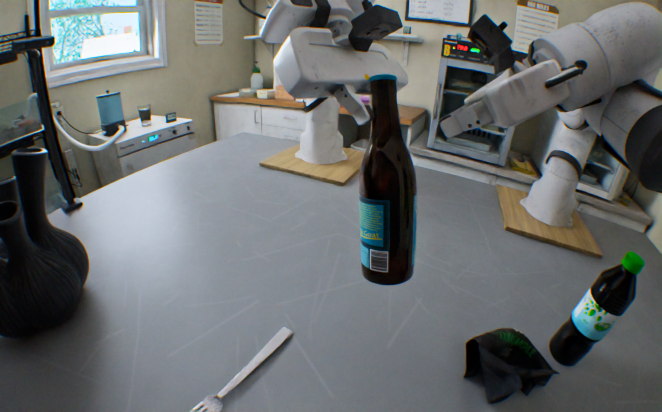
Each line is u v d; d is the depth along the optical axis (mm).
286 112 1874
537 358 282
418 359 331
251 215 641
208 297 414
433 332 370
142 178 809
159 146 1326
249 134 1280
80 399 218
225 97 2052
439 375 307
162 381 275
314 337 364
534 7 1211
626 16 130
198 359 314
